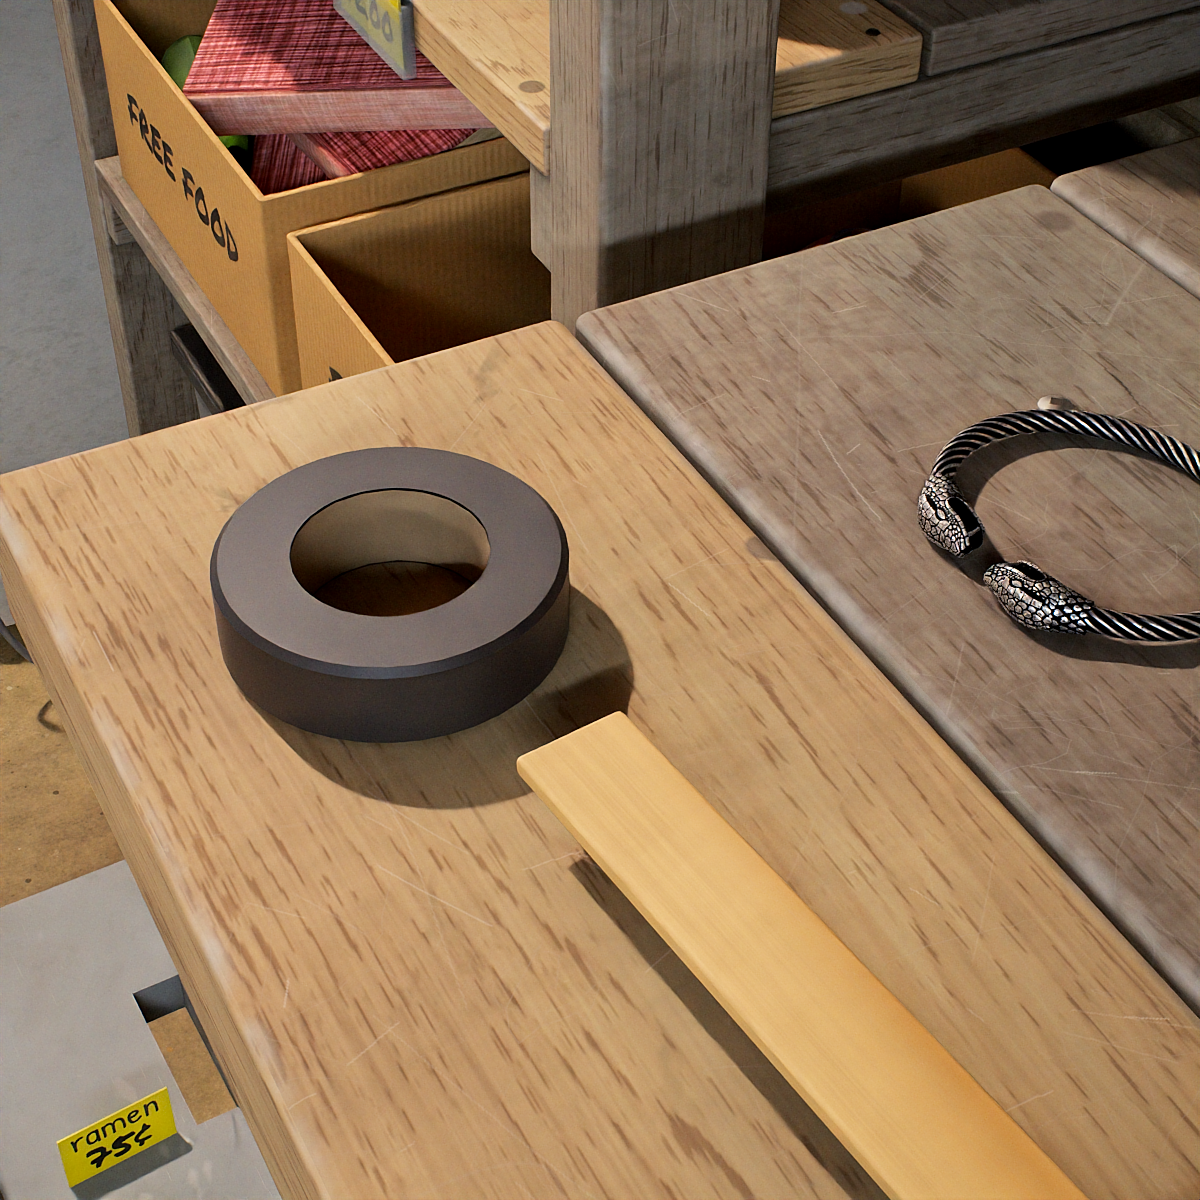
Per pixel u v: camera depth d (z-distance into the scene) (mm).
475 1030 329
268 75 1138
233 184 1088
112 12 1215
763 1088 320
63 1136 1096
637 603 407
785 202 744
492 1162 310
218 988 340
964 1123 297
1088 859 357
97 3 1242
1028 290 494
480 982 336
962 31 740
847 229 1129
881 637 401
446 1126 315
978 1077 322
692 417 455
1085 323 483
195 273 1226
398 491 404
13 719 1660
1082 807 366
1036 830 366
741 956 320
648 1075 322
